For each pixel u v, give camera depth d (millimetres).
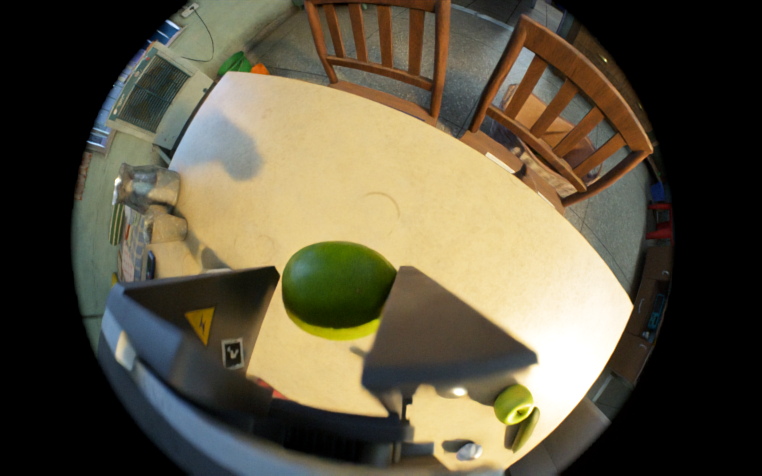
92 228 611
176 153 406
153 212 271
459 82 1015
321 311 97
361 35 398
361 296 99
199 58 946
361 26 365
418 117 607
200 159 377
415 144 297
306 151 325
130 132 564
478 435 252
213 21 710
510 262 268
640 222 697
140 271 973
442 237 286
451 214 285
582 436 243
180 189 387
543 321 251
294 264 108
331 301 96
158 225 282
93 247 655
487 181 278
